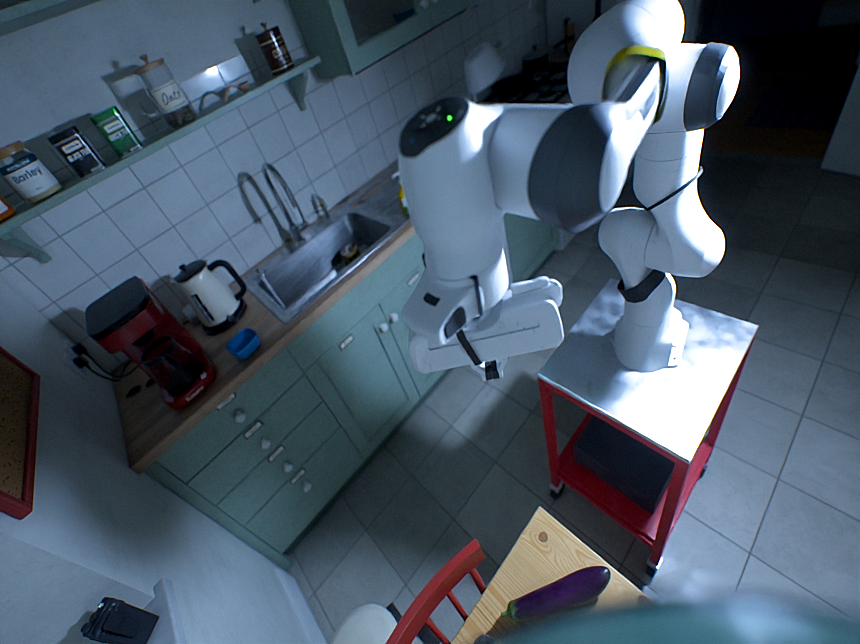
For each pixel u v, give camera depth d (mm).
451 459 1837
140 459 1122
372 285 1555
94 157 1158
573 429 1757
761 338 1780
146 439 1173
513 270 2245
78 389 1172
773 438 1493
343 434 1699
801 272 1951
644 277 892
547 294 443
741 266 2088
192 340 1316
